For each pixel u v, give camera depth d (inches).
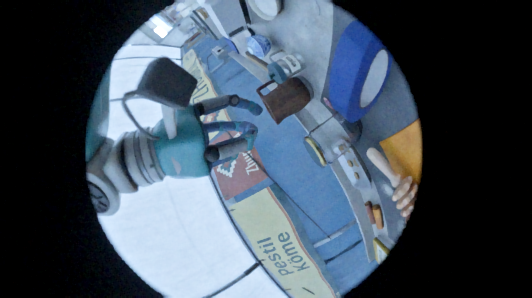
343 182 15.24
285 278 19.22
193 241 20.85
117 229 8.71
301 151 28.70
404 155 2.95
